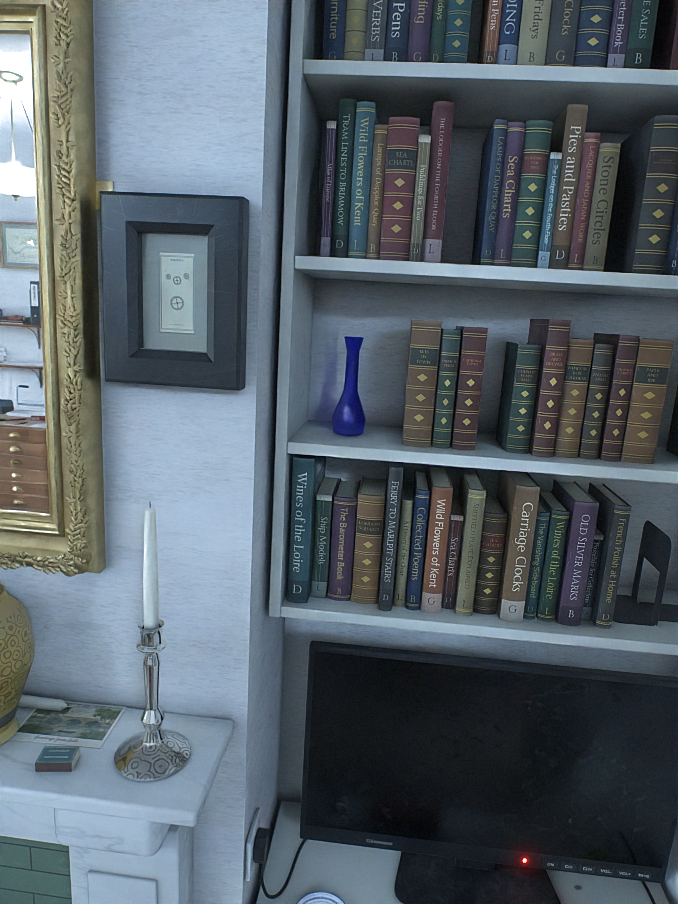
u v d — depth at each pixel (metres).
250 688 1.050
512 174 0.946
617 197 1.064
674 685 1.119
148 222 0.838
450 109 0.943
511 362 1.073
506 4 0.902
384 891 1.226
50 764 0.895
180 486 0.964
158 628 0.884
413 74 0.902
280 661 1.366
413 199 0.975
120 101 0.853
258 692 1.128
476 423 1.047
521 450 1.053
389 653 1.163
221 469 0.952
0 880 1.130
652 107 0.966
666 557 1.091
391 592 1.103
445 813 1.222
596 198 0.944
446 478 1.138
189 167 0.863
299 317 1.066
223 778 1.071
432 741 1.191
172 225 0.838
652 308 1.170
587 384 1.019
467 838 1.229
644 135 0.959
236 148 0.852
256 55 0.824
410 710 1.181
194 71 0.836
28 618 0.950
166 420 0.944
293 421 1.088
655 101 0.940
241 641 1.011
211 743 0.978
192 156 0.859
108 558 1.003
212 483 0.958
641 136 0.972
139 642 0.900
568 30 0.896
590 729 1.153
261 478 1.008
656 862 1.200
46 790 0.863
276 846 1.316
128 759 0.911
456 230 1.174
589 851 1.209
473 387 1.031
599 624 1.091
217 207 0.825
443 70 0.897
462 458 1.015
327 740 1.212
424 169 0.960
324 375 1.257
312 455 1.102
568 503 1.090
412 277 1.023
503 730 1.171
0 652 0.886
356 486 1.187
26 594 1.032
